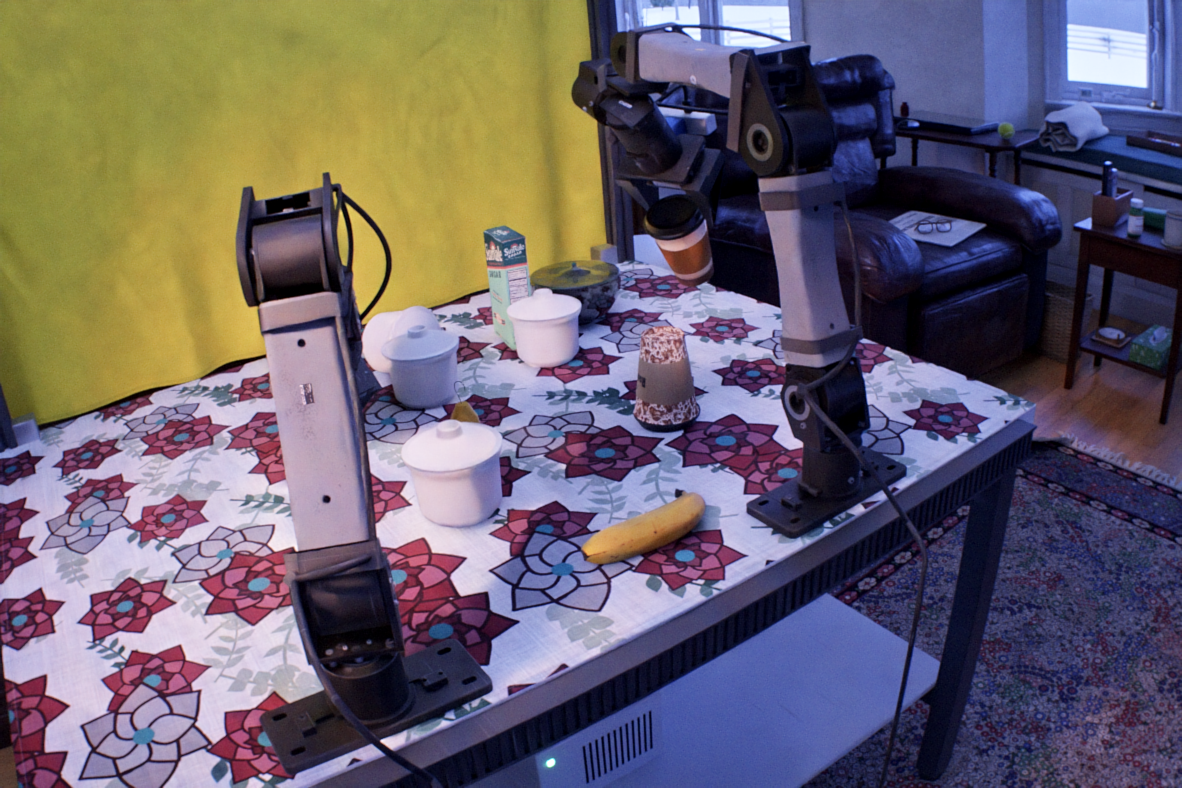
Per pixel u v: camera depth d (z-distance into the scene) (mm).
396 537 959
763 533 907
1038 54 3384
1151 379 2685
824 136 842
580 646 776
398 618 681
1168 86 3315
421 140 1527
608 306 1456
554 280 1449
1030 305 2694
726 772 1214
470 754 685
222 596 874
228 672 764
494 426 1181
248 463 1140
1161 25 3220
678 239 1175
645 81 1017
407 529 972
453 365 1247
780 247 882
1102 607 1714
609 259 1764
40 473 1154
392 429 1198
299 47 1369
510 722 699
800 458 1037
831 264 892
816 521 902
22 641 801
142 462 1164
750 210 2599
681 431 1125
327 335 682
